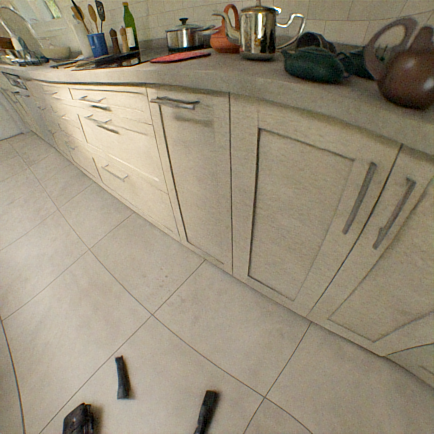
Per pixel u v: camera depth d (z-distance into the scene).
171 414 0.654
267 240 0.691
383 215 0.395
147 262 1.168
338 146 0.383
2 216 1.454
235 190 0.634
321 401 0.665
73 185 1.698
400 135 0.280
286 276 0.742
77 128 1.171
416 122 0.256
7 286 1.018
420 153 0.288
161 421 0.638
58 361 0.768
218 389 0.723
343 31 0.645
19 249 1.210
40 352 0.791
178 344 0.862
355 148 0.363
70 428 0.581
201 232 0.924
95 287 1.047
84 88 0.837
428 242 0.360
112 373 0.748
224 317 0.953
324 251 0.558
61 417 0.653
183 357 0.821
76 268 1.125
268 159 0.514
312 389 0.698
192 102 0.545
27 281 1.042
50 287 1.024
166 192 0.891
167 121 0.647
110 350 0.819
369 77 0.438
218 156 0.596
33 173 1.915
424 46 0.265
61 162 2.013
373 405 0.649
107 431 0.623
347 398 0.665
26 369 0.751
